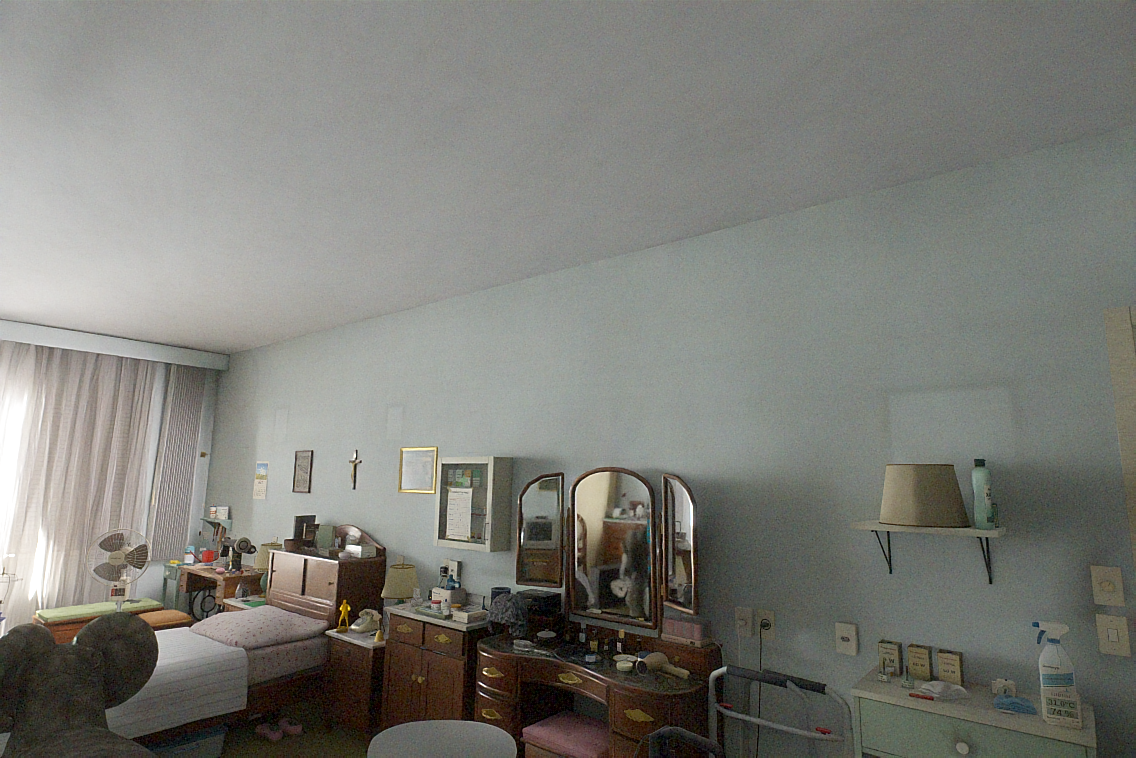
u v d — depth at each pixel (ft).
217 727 11.570
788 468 8.797
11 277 13.114
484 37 5.708
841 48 5.771
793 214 9.248
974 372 7.544
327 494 16.186
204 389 20.632
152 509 19.431
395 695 11.414
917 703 6.437
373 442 15.204
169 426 19.853
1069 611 6.706
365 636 12.501
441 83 6.387
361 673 12.021
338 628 12.849
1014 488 7.148
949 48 5.746
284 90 6.549
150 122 7.194
